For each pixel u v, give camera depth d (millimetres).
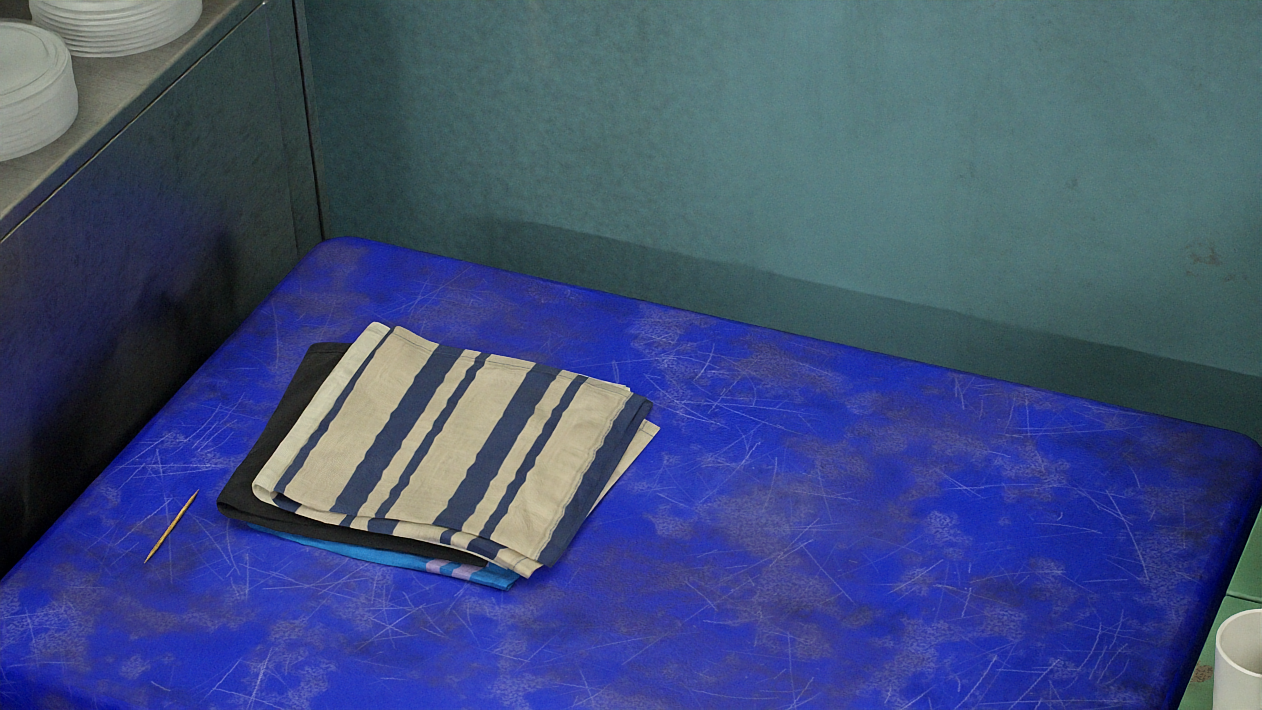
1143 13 1630
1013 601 1431
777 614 1431
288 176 1751
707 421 1564
